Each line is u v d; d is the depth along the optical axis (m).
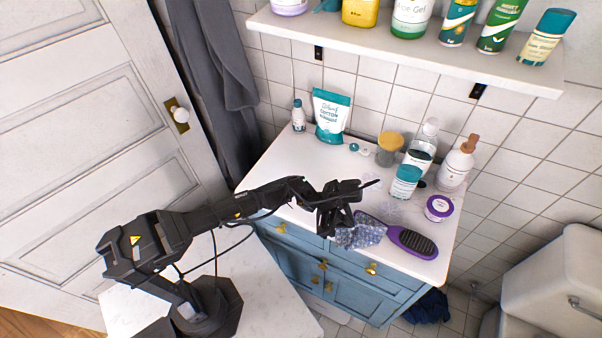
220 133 1.081
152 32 0.782
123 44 0.748
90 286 1.098
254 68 0.992
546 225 0.911
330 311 1.419
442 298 1.434
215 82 0.940
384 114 0.882
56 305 1.028
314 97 0.862
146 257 0.440
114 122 0.841
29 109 0.676
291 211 0.808
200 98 1.282
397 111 0.852
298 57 0.873
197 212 0.519
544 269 0.876
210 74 0.912
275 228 0.945
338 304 1.306
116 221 1.033
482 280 1.321
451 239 0.744
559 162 0.739
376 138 0.971
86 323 1.187
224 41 0.817
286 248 1.051
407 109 0.831
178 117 0.915
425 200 0.818
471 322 1.394
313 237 0.854
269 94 1.054
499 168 0.835
